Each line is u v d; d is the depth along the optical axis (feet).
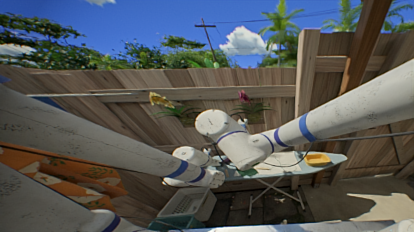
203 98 2.577
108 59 73.126
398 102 0.448
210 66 29.780
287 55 88.682
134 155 0.863
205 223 4.106
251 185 5.266
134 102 2.588
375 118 0.537
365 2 1.816
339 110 0.609
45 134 0.563
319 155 3.012
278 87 2.578
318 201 4.793
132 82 2.340
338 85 2.777
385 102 0.470
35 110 0.534
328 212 4.354
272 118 3.193
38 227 0.766
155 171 1.042
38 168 1.150
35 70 1.919
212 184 1.570
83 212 0.963
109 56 71.984
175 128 3.107
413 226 1.050
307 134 0.837
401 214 4.216
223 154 3.918
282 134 1.031
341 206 4.563
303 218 4.177
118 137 0.793
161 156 1.037
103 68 70.708
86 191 1.406
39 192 0.781
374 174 5.880
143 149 0.915
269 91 2.615
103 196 1.558
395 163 5.377
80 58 77.306
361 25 1.934
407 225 1.059
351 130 0.672
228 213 4.438
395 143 4.263
